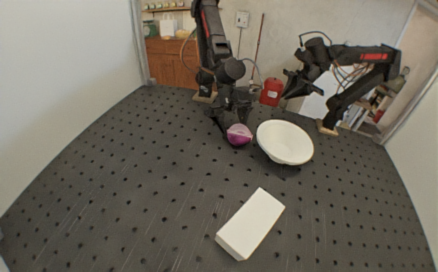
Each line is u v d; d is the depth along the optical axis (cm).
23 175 28.5
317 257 25.5
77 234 25.0
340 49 34.4
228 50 42.0
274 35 158.5
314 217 32.6
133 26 55.2
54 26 27.0
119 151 44.2
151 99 66.9
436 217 21.8
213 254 26.8
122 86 64.6
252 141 51.0
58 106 37.4
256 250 27.6
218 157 45.4
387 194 35.8
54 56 30.8
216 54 41.1
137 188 36.1
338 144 52.8
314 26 135.8
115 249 24.8
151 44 162.0
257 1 136.0
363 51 33.0
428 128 31.4
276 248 27.7
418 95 34.4
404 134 42.9
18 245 18.3
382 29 105.2
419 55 159.0
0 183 21.5
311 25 136.3
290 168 43.7
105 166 39.7
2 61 17.6
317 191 38.0
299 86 40.6
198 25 49.1
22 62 22.5
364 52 33.2
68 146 43.4
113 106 62.2
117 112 59.0
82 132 49.0
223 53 41.7
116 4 43.2
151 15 170.9
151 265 23.9
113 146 45.4
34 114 29.9
